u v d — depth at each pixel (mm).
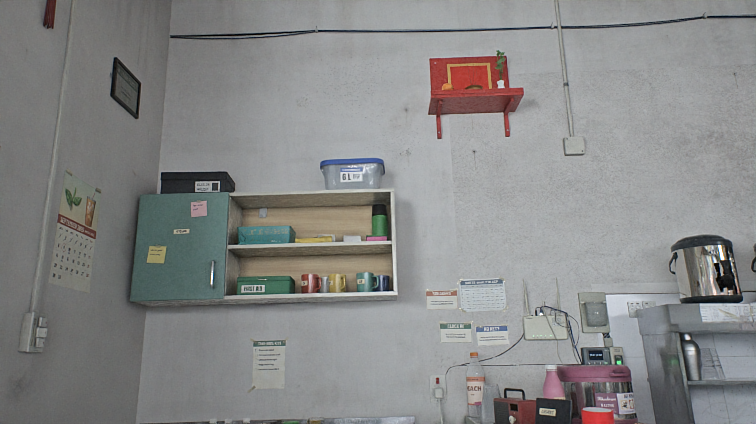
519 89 2696
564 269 2662
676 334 2257
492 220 2734
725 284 2284
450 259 2689
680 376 2227
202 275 2446
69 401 2024
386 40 3011
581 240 2697
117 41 2457
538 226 2720
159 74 2900
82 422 2106
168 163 2858
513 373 2545
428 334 2600
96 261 2223
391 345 2591
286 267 2694
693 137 2819
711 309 2289
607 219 2721
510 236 2711
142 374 2588
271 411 2530
